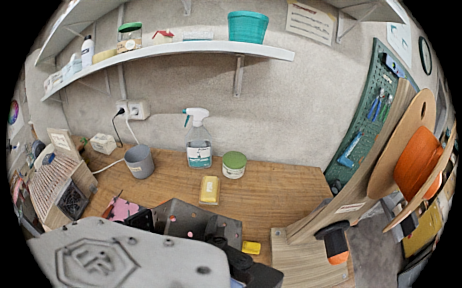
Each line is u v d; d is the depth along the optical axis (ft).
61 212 0.564
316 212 0.746
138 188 1.392
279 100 1.526
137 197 1.295
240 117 1.708
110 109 1.709
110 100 1.609
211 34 0.768
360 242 2.984
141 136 2.006
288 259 0.895
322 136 1.747
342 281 0.587
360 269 2.076
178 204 0.389
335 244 0.626
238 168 1.577
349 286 0.529
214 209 1.340
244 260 0.207
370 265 2.000
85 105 1.640
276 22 0.981
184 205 0.401
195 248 0.167
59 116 1.544
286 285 0.697
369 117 1.287
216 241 0.267
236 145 1.972
